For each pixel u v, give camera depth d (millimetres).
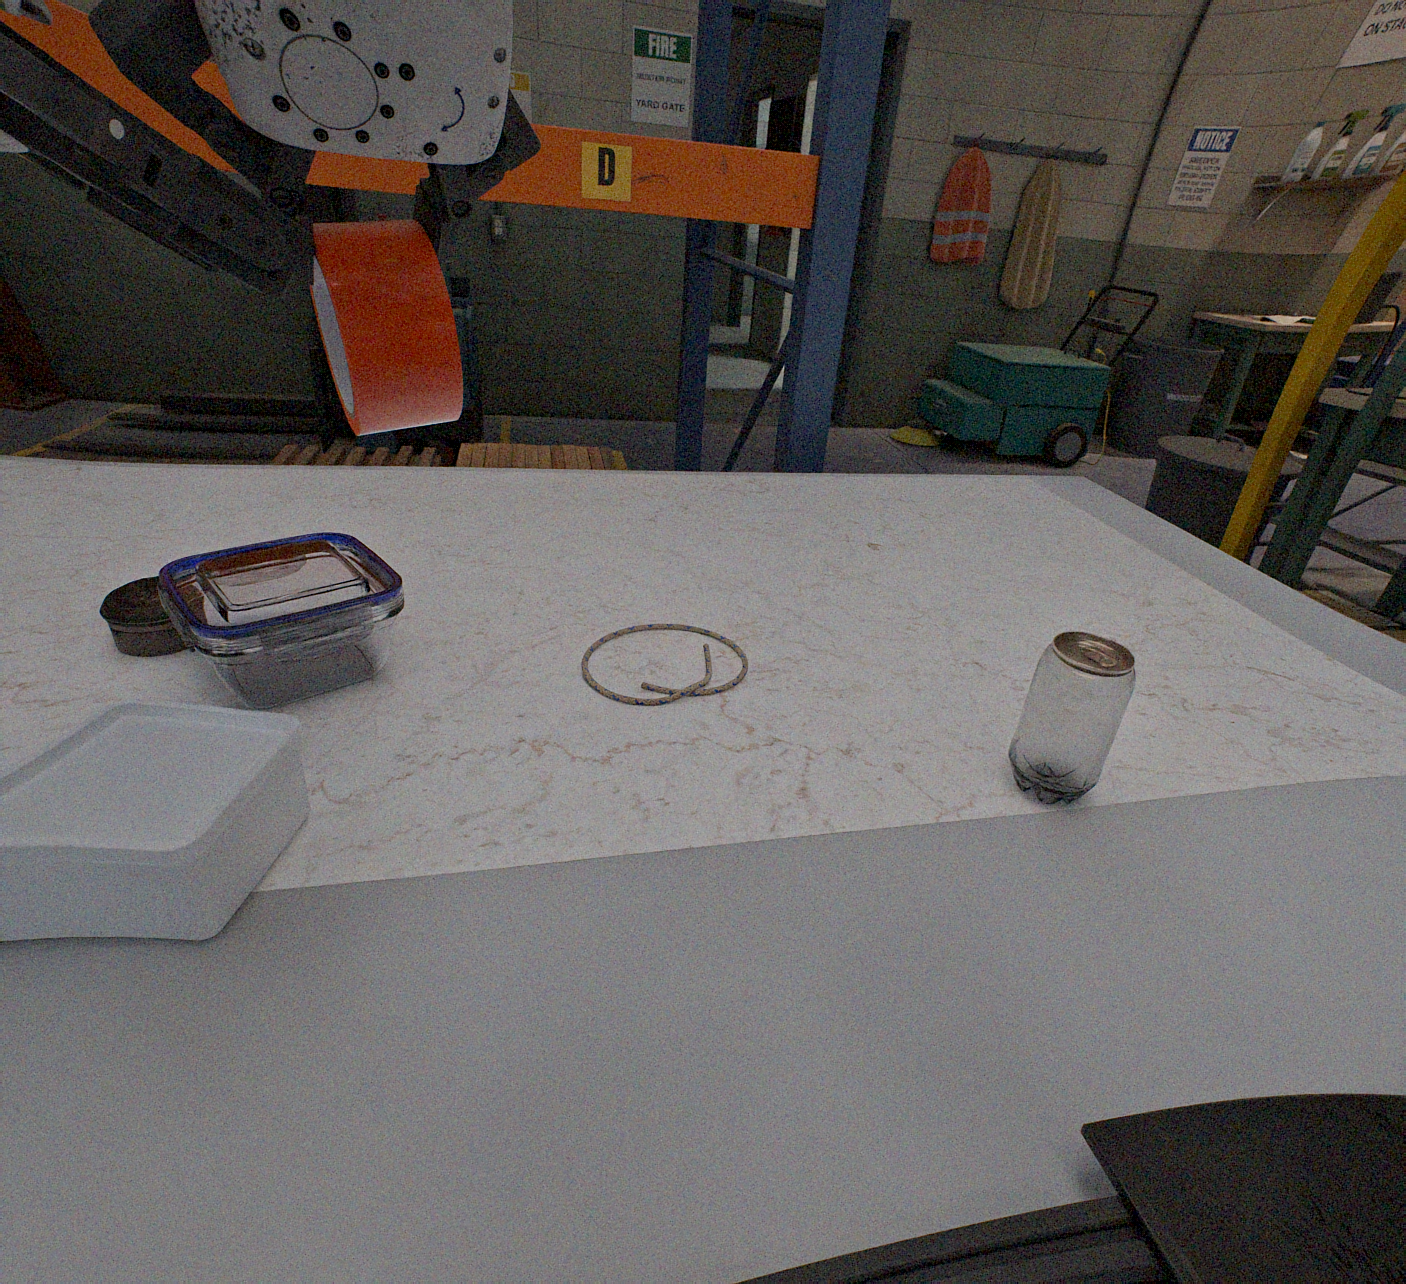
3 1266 324
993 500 1228
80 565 782
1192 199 4970
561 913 462
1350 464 2233
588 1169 341
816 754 617
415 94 315
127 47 293
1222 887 527
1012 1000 436
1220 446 2918
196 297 4090
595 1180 338
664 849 513
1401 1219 348
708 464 4217
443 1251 314
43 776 431
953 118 4454
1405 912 527
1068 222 4873
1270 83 4777
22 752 543
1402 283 5595
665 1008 414
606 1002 414
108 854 383
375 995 405
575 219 4293
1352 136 5040
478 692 651
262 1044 378
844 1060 397
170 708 480
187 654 661
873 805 570
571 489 1104
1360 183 4956
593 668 699
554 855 501
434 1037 388
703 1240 322
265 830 454
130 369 4183
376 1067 372
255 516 926
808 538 1021
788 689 696
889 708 684
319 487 1025
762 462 4338
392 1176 334
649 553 933
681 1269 314
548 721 624
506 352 4539
